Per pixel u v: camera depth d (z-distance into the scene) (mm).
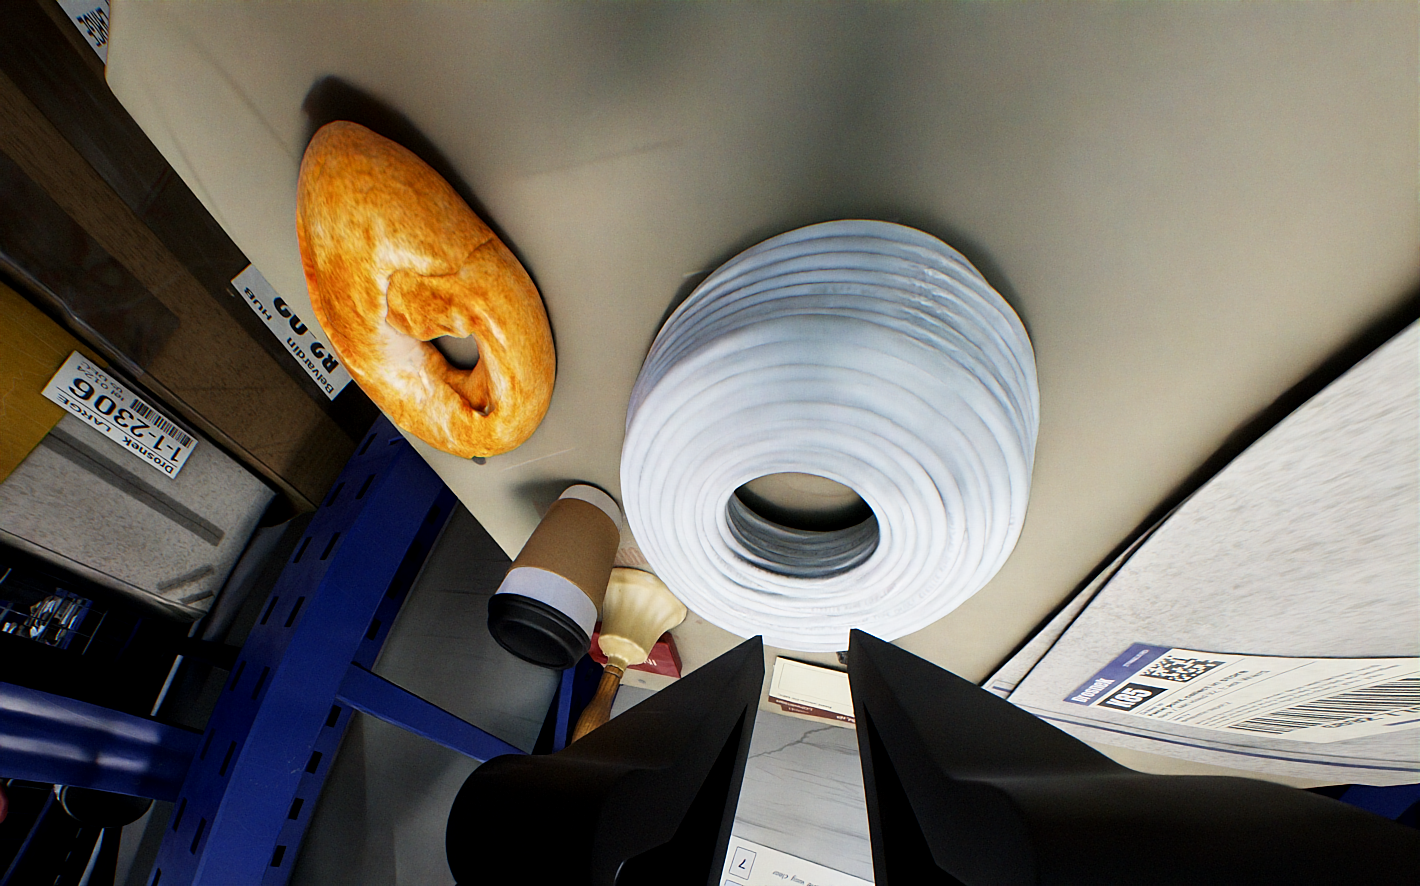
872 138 83
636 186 101
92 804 302
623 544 286
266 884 359
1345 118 76
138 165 215
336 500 258
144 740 256
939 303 88
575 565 223
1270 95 75
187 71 113
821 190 91
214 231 236
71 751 220
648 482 160
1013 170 82
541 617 215
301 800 401
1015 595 201
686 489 157
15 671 528
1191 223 83
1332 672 150
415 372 163
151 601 280
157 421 240
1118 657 186
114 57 118
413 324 134
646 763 53
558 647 237
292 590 242
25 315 201
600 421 193
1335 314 90
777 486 198
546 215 112
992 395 90
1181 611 148
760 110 84
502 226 118
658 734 60
